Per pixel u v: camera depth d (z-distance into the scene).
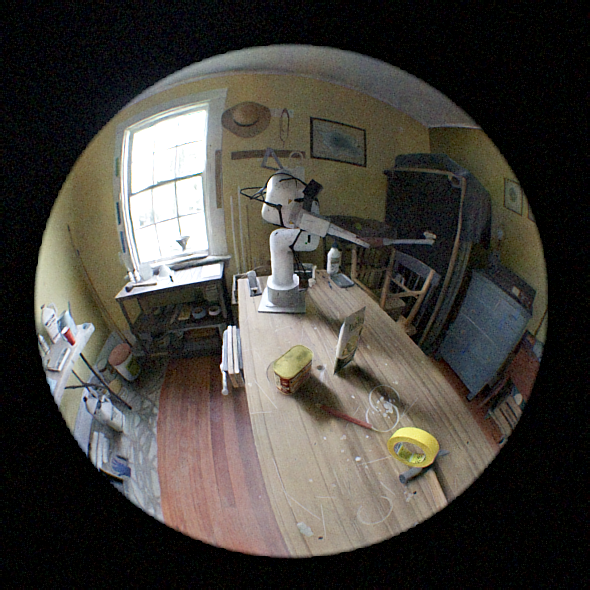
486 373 0.751
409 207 1.138
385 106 0.854
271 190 0.412
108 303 1.217
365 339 0.578
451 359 1.164
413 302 1.316
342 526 0.125
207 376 1.318
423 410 0.331
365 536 0.087
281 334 0.607
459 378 1.109
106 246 0.971
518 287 0.495
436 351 1.450
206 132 0.823
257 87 0.663
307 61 0.423
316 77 0.641
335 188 1.313
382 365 0.481
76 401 0.507
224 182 1.094
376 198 1.427
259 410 0.378
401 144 1.127
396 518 0.106
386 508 0.140
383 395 0.395
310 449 0.295
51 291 0.453
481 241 0.824
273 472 0.249
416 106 0.688
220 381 1.291
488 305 0.784
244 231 1.339
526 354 0.373
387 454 0.258
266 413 0.373
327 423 0.348
